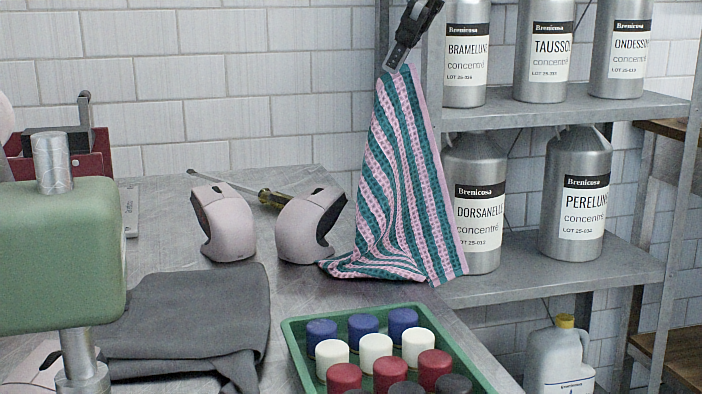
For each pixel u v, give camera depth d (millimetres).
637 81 1573
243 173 1369
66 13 1468
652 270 1657
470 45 1436
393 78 898
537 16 1478
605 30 1558
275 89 1637
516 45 1544
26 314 352
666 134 1794
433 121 1377
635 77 1567
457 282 1593
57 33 1475
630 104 1527
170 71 1561
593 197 1648
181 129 1605
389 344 672
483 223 1587
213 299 818
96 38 1499
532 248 1788
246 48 1591
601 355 2159
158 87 1564
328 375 621
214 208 948
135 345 715
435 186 978
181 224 1095
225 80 1601
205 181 1317
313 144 1703
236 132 1642
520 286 1573
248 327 737
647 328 2178
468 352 728
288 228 935
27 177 997
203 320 774
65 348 390
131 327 769
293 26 1605
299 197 969
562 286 1590
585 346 1867
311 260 944
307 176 1349
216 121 1622
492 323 2009
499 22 1740
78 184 378
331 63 1655
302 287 877
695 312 2213
